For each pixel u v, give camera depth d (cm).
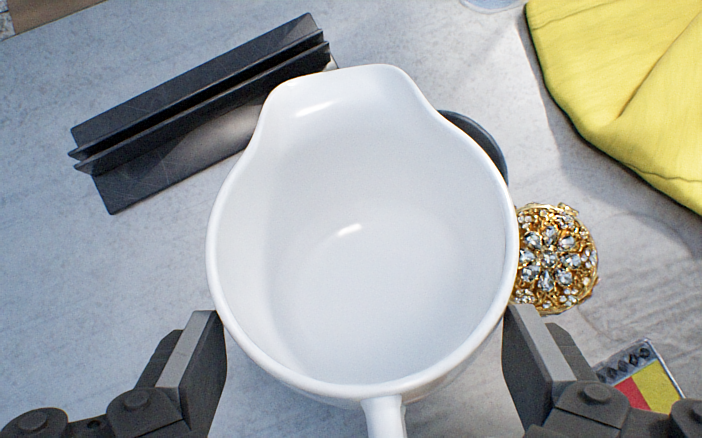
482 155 16.5
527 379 14.4
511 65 39.6
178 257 38.6
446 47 39.8
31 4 63.6
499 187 16.1
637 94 36.6
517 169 38.9
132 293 38.4
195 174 38.9
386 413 14.5
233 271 18.3
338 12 40.1
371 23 40.0
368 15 40.1
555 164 38.9
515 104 39.3
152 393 12.8
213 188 39.0
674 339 37.6
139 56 40.0
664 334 37.7
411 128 18.4
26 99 39.8
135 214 38.9
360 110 18.5
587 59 38.4
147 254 38.7
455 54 39.7
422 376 14.5
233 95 36.6
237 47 39.4
